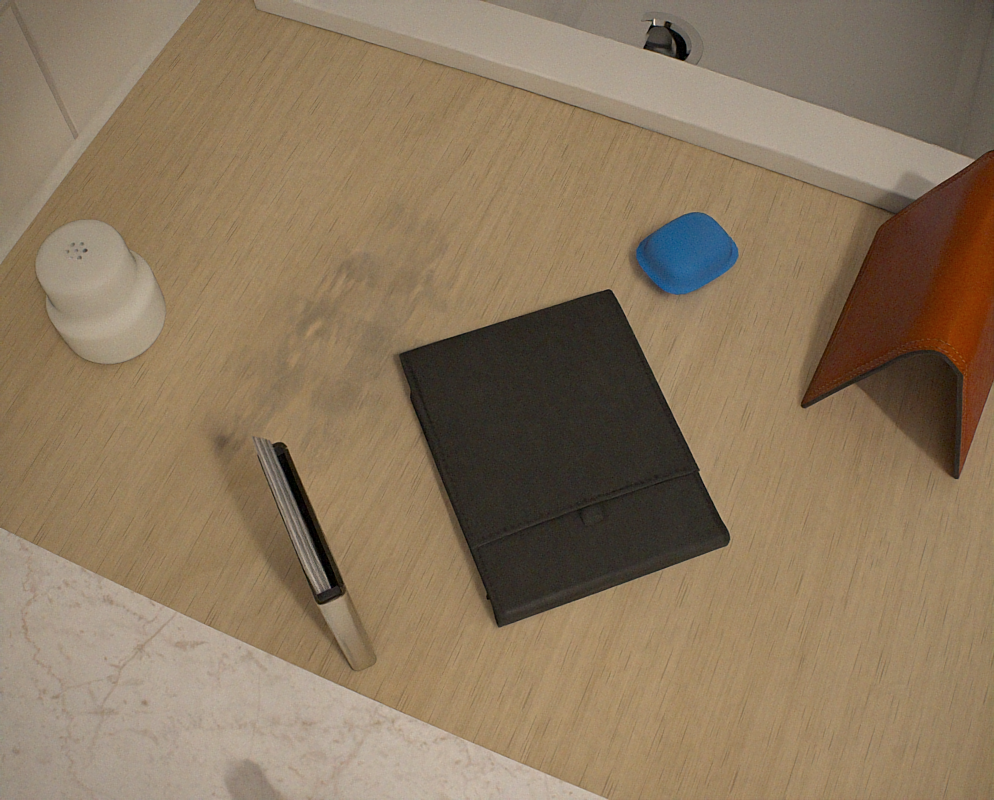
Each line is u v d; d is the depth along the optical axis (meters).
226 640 0.451
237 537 0.473
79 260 0.462
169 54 0.603
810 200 0.555
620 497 0.466
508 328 0.504
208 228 0.547
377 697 0.441
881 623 0.454
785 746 0.431
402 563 0.468
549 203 0.554
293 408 0.501
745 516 0.477
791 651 0.449
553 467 0.471
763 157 0.556
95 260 0.462
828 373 0.487
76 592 0.460
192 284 0.532
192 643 0.450
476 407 0.484
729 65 0.841
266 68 0.597
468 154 0.568
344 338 0.518
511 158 0.567
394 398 0.503
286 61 0.599
